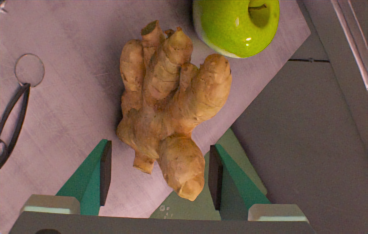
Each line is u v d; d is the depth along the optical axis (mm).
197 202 811
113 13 414
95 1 404
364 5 487
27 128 382
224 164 193
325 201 827
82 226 109
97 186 186
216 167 201
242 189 161
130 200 441
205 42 436
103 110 418
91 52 407
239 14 399
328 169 752
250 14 420
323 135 702
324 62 595
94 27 406
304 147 764
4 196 376
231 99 494
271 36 423
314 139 727
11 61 370
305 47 603
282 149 821
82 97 407
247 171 865
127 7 421
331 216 847
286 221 119
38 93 385
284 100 719
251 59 503
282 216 128
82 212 145
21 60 374
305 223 118
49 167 396
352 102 594
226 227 114
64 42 393
